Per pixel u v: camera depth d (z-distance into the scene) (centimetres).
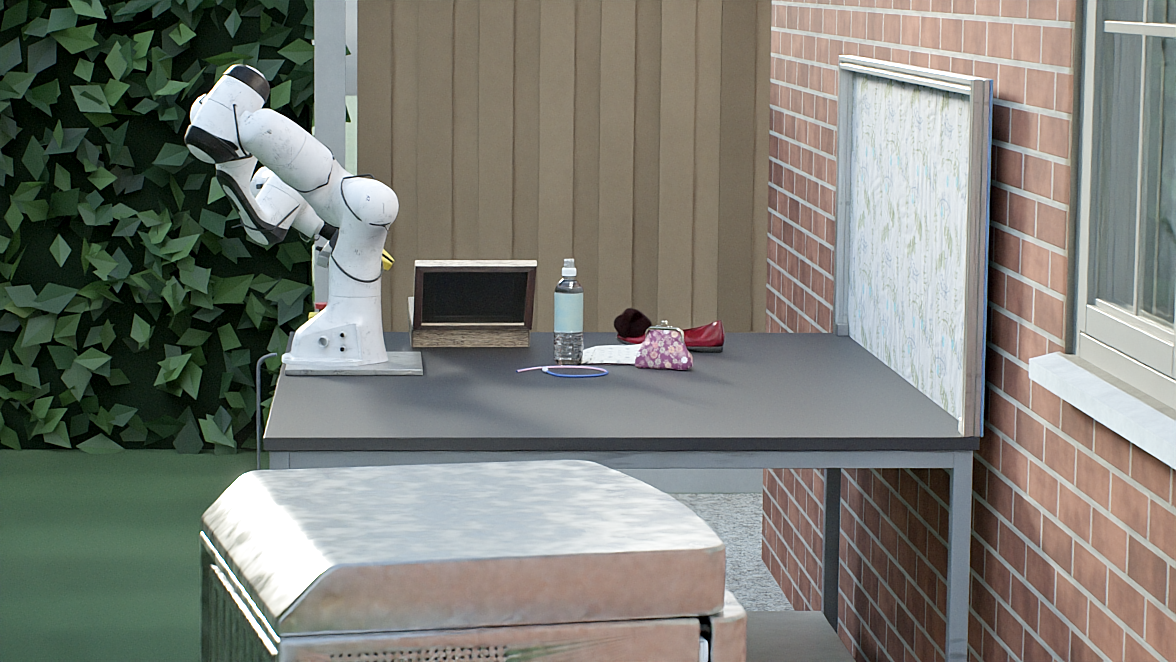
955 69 565.5
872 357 631.9
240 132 590.0
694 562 378.3
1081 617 462.4
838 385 587.9
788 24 799.5
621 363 615.7
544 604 373.6
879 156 629.5
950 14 570.6
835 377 599.6
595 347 628.4
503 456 518.9
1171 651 409.6
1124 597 435.6
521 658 372.2
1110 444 444.2
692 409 553.1
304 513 400.1
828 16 727.4
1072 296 473.2
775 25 826.0
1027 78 502.1
